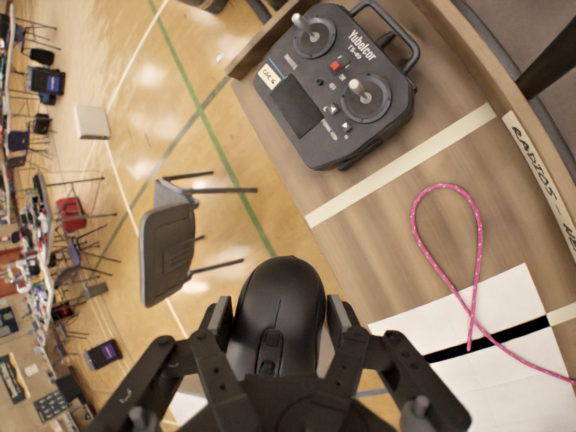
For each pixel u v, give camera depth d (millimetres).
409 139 266
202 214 1844
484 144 229
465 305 259
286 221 1500
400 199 283
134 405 72
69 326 5680
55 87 3037
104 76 2398
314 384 90
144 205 2253
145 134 2084
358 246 317
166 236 987
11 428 4989
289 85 275
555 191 178
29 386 5925
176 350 108
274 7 1192
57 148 3648
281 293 147
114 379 4260
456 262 262
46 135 4004
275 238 1558
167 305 2360
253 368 135
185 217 1092
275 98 286
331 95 256
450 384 282
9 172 7301
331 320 149
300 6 274
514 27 293
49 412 5979
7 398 5298
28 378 6012
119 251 2741
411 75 251
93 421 63
